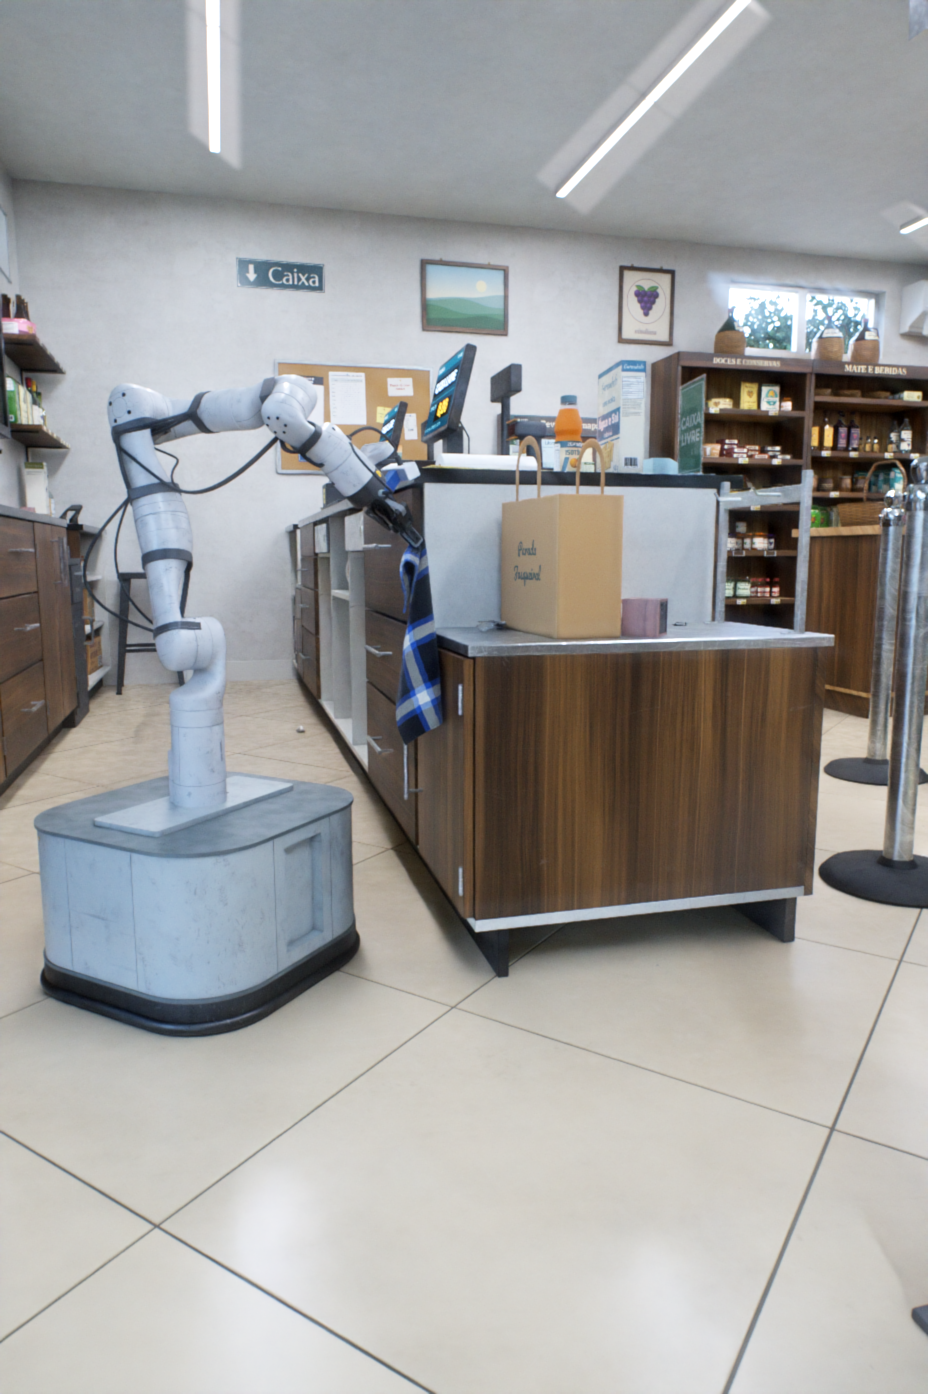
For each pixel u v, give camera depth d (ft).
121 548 17.220
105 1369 2.765
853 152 14.927
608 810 5.280
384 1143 3.829
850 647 14.057
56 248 16.228
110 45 11.780
